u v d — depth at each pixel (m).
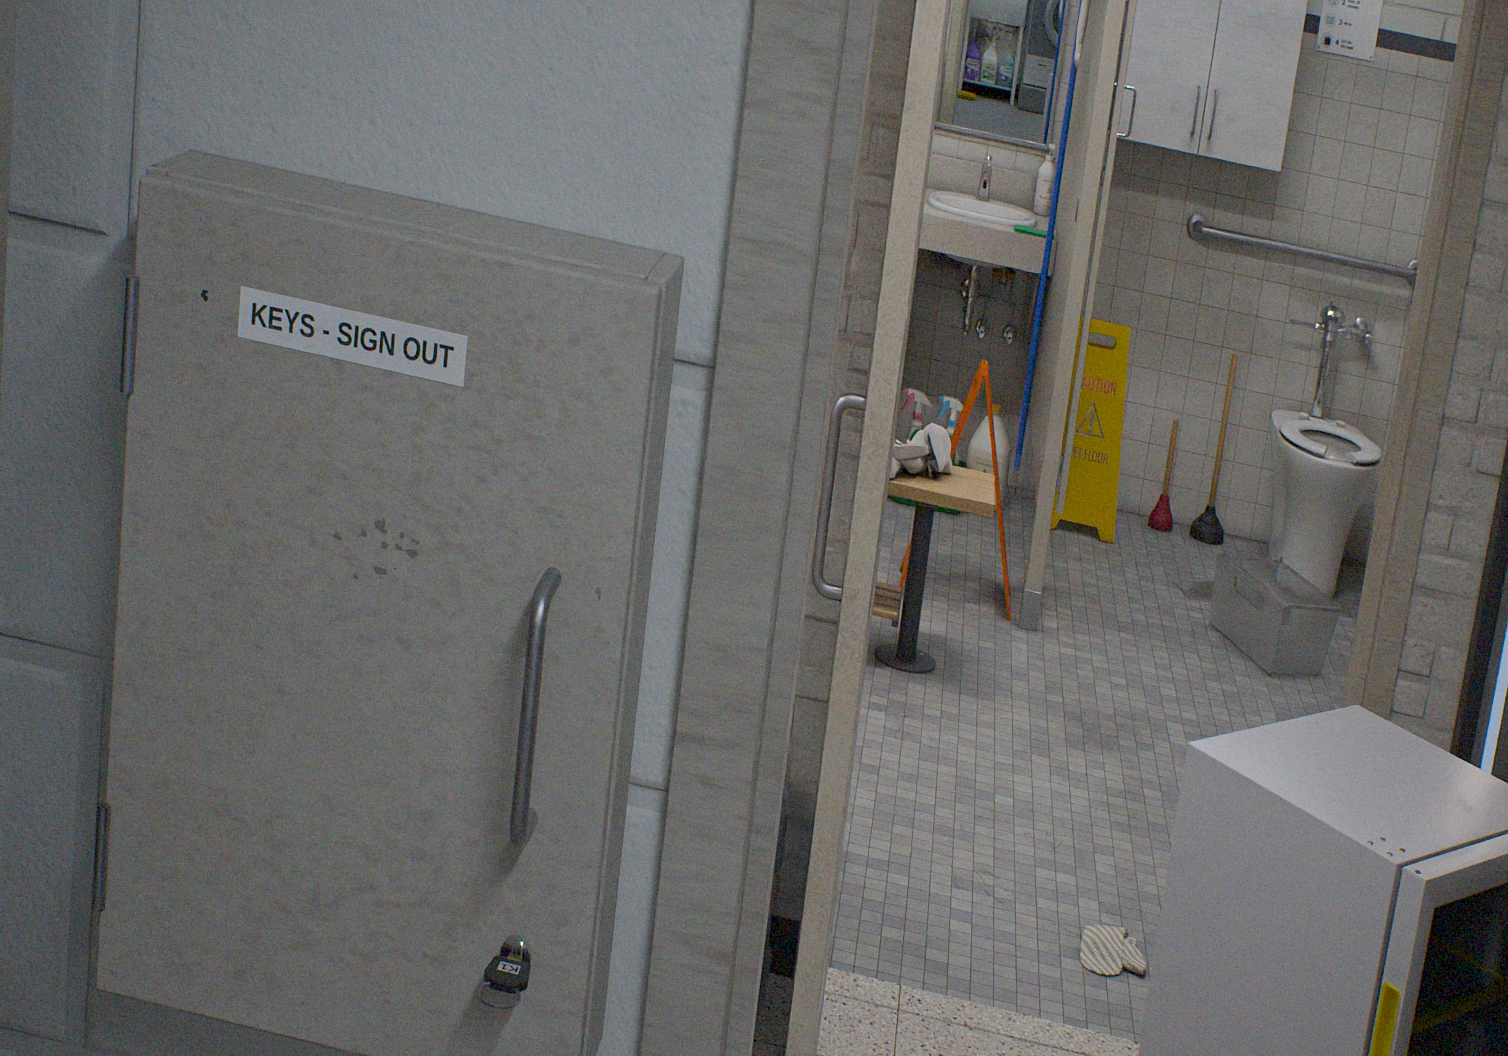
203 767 1.241
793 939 4.637
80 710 1.339
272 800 1.240
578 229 1.244
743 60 1.216
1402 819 3.330
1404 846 3.235
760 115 1.208
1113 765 6.067
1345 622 7.659
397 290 1.175
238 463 1.204
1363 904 3.219
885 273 3.247
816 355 1.278
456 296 1.172
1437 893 3.168
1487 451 4.279
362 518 1.202
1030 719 6.269
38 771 1.349
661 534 1.274
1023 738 6.128
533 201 1.244
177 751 1.241
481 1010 1.249
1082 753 6.106
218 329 1.191
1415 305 4.411
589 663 1.202
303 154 1.255
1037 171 8.231
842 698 3.378
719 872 1.295
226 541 1.214
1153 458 8.392
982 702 6.322
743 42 1.214
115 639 1.233
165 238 1.185
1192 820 3.458
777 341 1.231
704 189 1.232
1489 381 4.259
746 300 1.229
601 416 1.175
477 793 1.224
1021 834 5.536
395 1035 1.258
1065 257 7.090
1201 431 8.351
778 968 4.654
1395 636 4.356
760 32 1.200
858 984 4.671
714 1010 1.312
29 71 1.264
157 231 1.185
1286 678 7.001
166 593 1.224
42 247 1.288
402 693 1.218
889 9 4.255
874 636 6.661
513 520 1.192
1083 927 5.101
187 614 1.224
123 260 1.284
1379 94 8.042
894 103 4.289
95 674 1.336
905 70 4.259
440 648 1.211
